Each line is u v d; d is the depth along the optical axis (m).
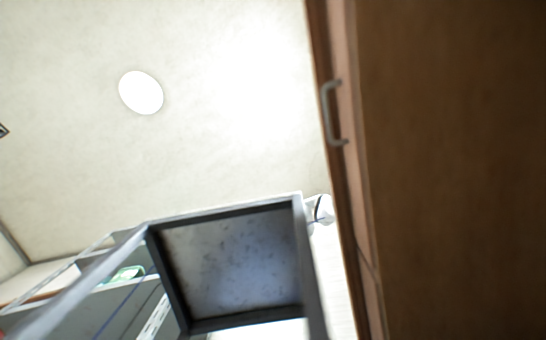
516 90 0.332
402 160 0.365
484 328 0.466
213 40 1.848
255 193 2.270
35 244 2.483
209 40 1.849
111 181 2.255
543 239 0.403
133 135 2.106
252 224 0.622
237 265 0.666
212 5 1.778
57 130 2.108
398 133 0.352
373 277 0.477
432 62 0.321
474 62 0.321
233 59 1.886
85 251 1.545
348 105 0.379
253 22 1.804
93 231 2.434
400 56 0.319
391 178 0.375
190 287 0.693
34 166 2.218
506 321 0.458
